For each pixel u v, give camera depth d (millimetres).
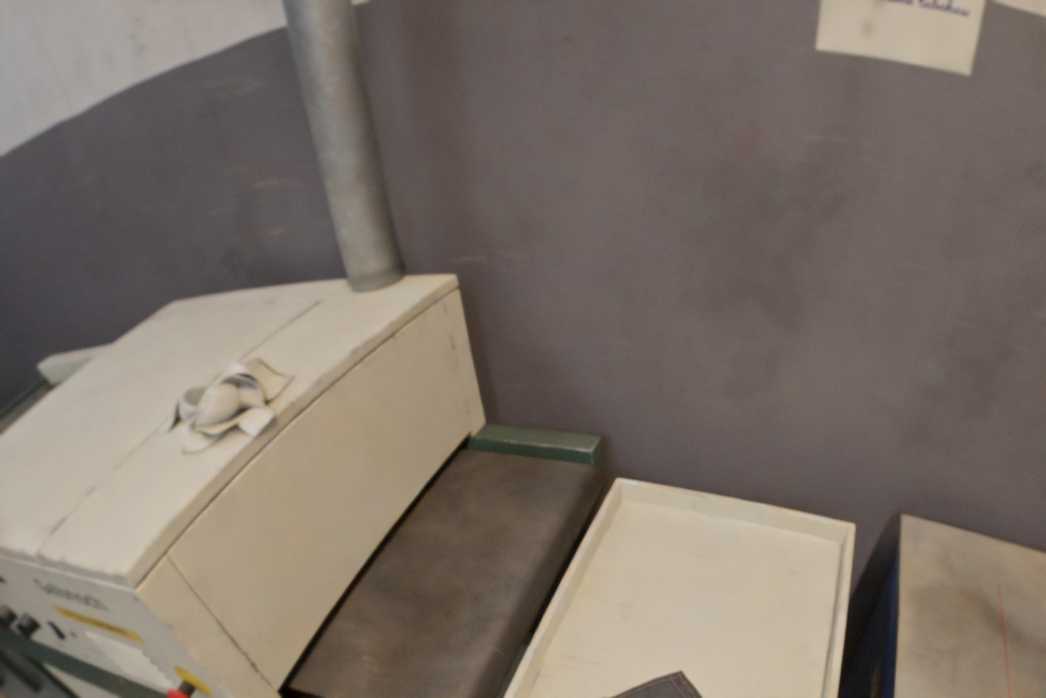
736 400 1065
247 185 783
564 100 656
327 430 696
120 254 900
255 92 627
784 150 676
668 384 1067
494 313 999
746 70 587
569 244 864
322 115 562
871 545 1274
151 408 638
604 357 1044
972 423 972
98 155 685
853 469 1127
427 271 937
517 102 663
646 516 1108
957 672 905
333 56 498
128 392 678
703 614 980
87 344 1137
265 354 703
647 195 773
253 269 947
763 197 744
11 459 600
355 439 758
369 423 776
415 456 916
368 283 803
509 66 614
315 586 762
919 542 1067
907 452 1062
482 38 576
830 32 519
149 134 666
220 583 589
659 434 1169
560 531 960
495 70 620
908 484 1120
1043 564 1062
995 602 995
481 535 943
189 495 517
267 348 715
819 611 996
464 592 874
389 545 928
